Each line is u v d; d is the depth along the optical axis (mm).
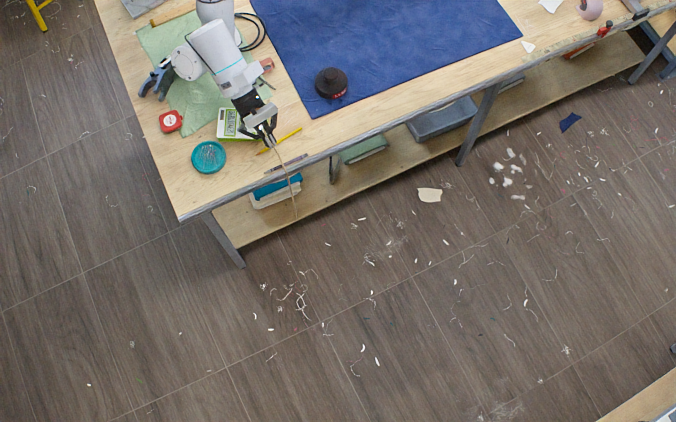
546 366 2223
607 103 2642
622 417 1912
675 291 2321
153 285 2342
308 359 2240
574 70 2471
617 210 2452
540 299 2318
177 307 2311
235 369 2226
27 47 2773
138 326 2283
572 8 1759
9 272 2358
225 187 1542
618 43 2529
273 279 2352
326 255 2386
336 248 2397
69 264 2372
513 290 2332
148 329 2279
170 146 1586
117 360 2234
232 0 1421
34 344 2251
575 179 2503
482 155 2543
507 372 2217
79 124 2607
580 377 2205
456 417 2159
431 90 1645
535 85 2441
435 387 2200
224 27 1363
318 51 1684
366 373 2221
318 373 2221
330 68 1580
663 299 2310
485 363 2230
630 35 2789
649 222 2432
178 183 1547
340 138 1592
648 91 2670
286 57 1677
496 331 2274
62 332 2270
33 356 2233
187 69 1426
